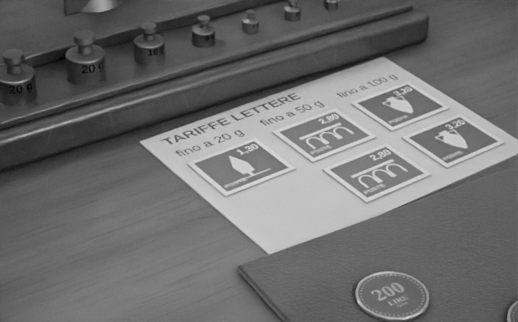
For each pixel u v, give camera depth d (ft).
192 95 1.552
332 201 1.408
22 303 1.246
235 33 1.658
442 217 1.369
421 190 1.430
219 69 1.571
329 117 1.564
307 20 1.696
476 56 1.726
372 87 1.637
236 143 1.512
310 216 1.382
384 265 1.293
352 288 1.259
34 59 1.561
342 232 1.342
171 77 1.543
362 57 1.693
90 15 1.700
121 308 1.243
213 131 1.535
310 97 1.612
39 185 1.430
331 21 1.695
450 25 1.808
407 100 1.604
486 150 1.504
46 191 1.420
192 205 1.401
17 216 1.376
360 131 1.536
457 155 1.492
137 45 1.569
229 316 1.236
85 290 1.266
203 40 1.614
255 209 1.392
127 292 1.265
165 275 1.291
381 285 1.257
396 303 1.232
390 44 1.711
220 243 1.341
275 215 1.383
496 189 1.418
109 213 1.385
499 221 1.364
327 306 1.234
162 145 1.505
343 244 1.323
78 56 1.521
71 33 1.652
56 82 1.536
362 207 1.399
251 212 1.387
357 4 1.744
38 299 1.252
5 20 1.685
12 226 1.360
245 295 1.265
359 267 1.289
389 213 1.374
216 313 1.240
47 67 1.569
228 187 1.425
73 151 1.495
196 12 1.673
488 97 1.626
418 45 1.751
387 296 1.242
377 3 1.748
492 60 1.717
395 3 1.749
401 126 1.548
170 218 1.379
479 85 1.654
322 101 1.603
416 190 1.430
